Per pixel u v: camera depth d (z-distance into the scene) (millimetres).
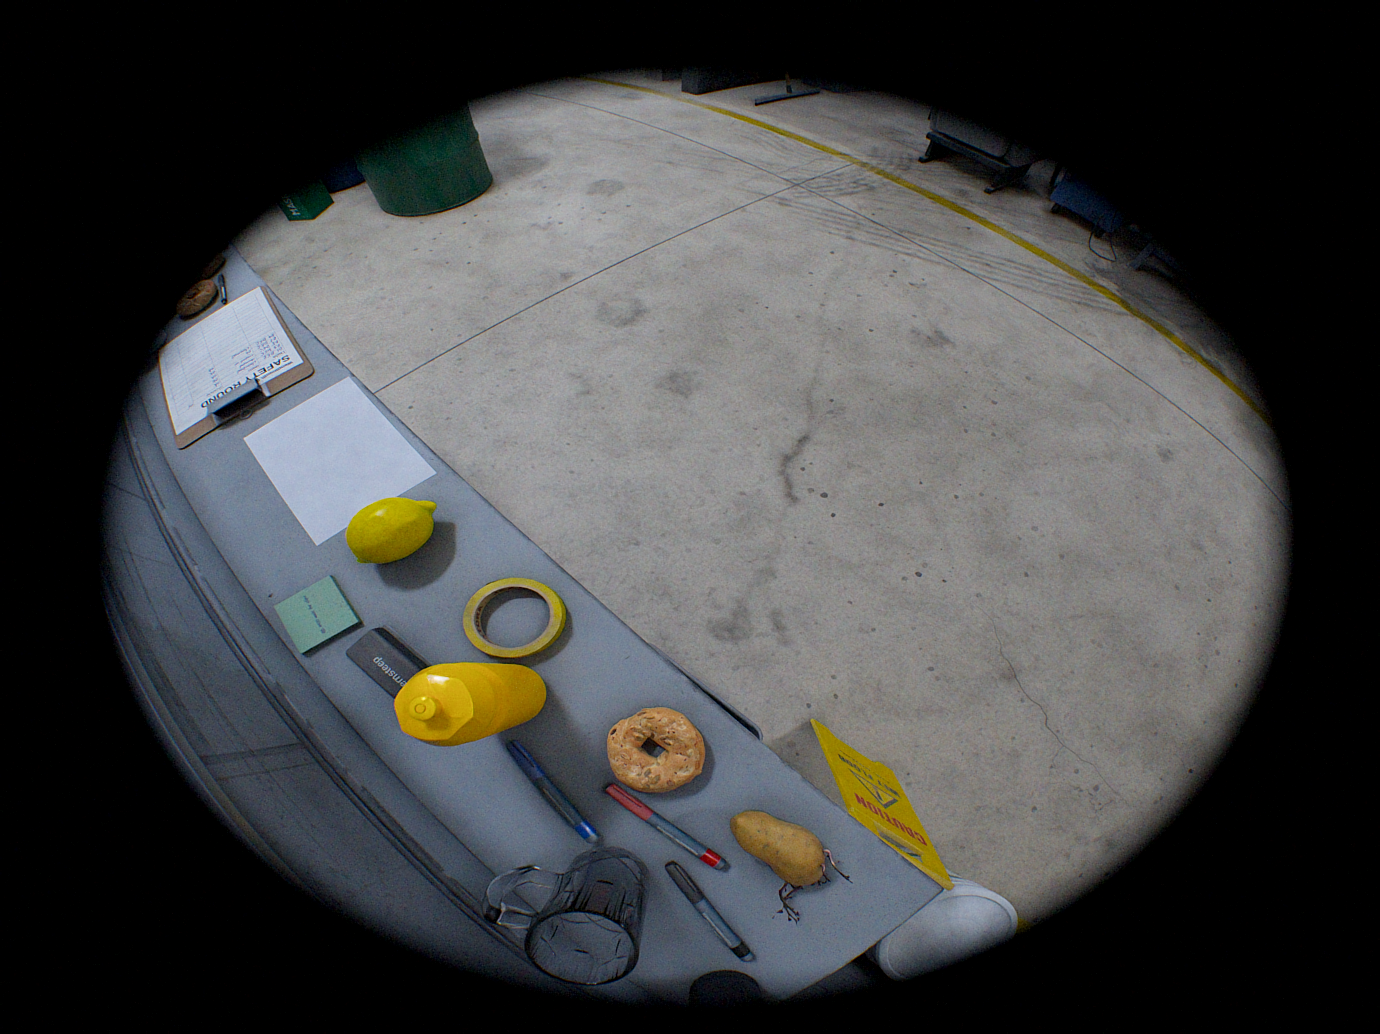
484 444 1653
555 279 1931
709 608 1470
